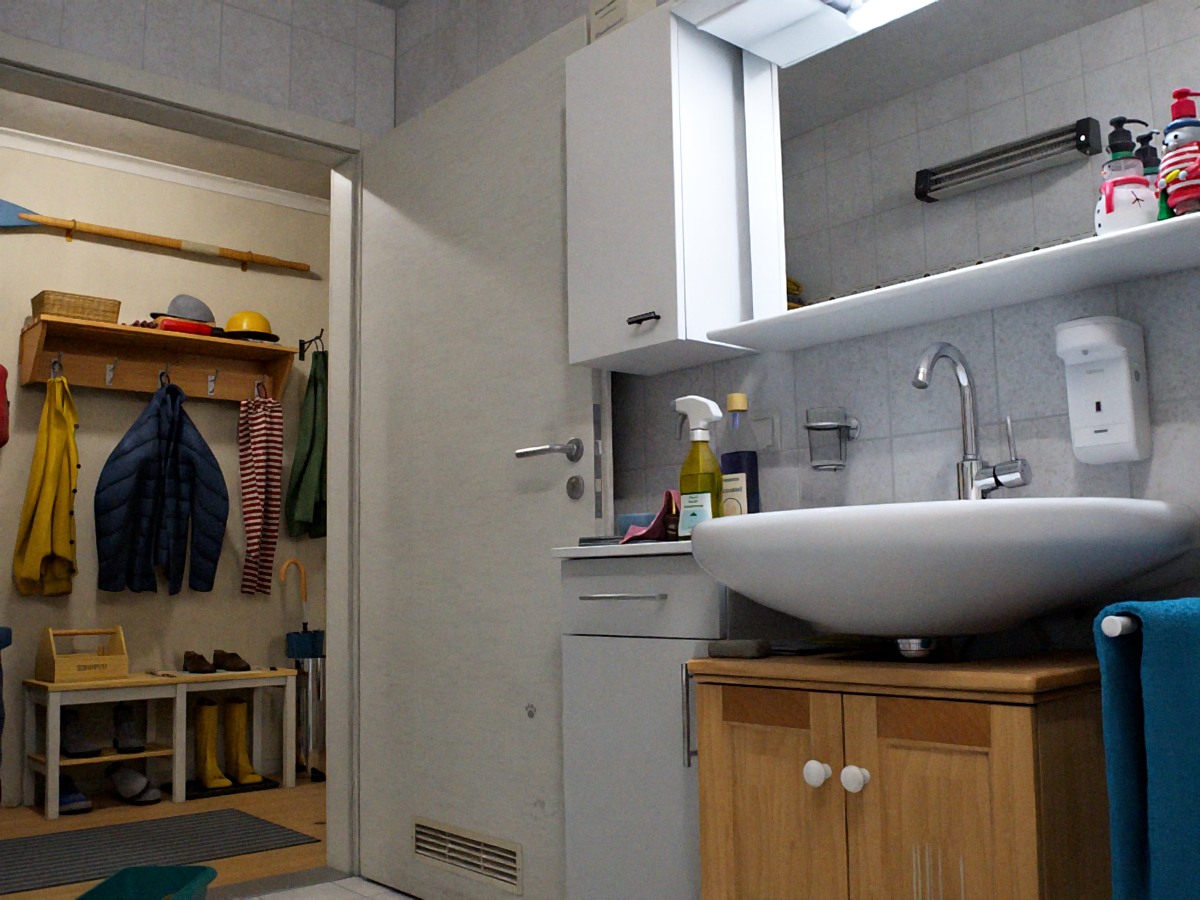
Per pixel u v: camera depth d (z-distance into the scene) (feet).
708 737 5.235
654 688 6.261
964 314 5.861
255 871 9.658
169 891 7.693
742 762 5.083
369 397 9.726
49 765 11.848
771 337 6.355
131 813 12.163
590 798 6.608
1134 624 3.569
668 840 6.102
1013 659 4.735
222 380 14.476
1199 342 4.954
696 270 6.592
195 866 7.730
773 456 6.812
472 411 8.516
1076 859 4.186
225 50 9.465
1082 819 4.247
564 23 8.673
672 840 6.080
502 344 8.275
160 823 11.579
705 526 4.947
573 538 7.519
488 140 8.590
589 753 6.640
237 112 9.432
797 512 4.439
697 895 5.914
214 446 14.715
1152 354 5.113
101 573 13.115
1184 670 3.691
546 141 8.027
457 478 8.613
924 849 4.338
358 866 9.494
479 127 8.696
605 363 7.180
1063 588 4.258
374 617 9.432
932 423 5.989
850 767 4.514
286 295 15.643
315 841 10.755
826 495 6.492
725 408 7.138
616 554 6.452
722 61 6.962
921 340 6.070
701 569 6.048
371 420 9.674
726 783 5.142
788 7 6.399
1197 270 4.977
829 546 4.279
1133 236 4.561
